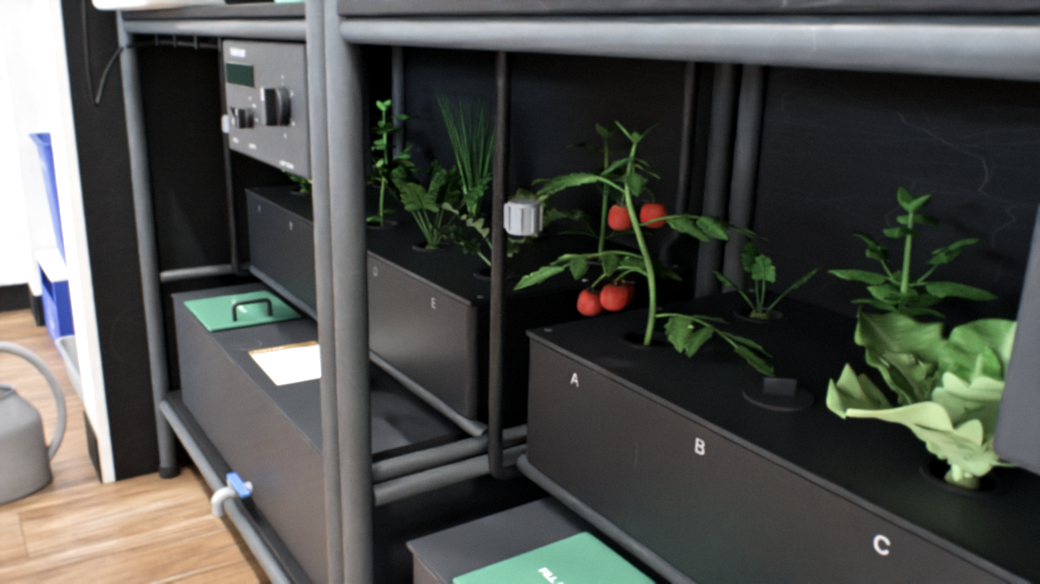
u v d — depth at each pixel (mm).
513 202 842
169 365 1742
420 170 1747
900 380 623
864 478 619
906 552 567
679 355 852
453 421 1093
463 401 1051
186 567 1471
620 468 811
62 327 2339
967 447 569
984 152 841
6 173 2600
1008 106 816
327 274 845
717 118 1096
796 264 1048
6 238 2643
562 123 1396
